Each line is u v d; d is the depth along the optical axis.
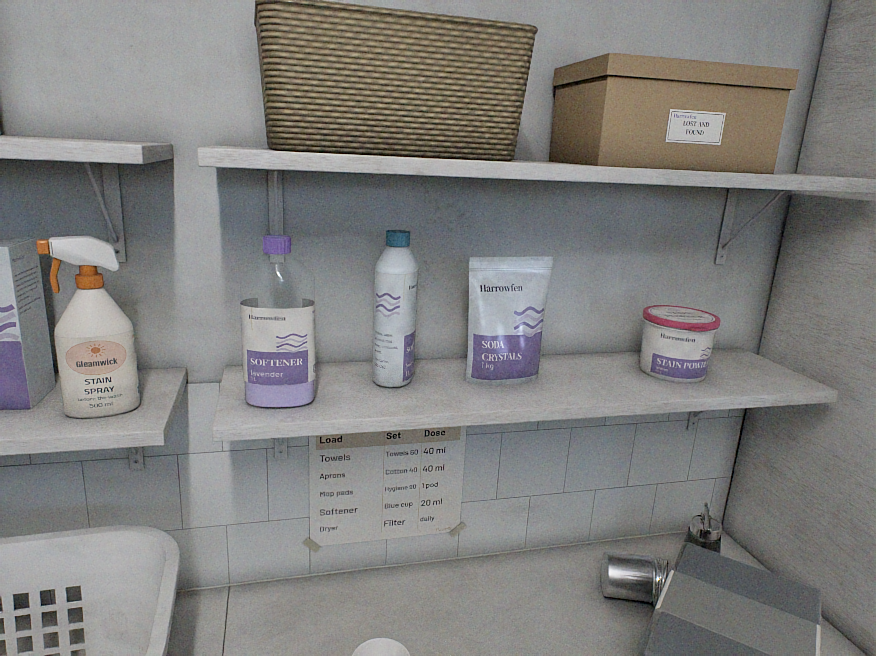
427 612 1.121
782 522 1.258
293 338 0.861
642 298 1.213
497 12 0.995
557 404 0.956
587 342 1.212
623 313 1.213
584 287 1.175
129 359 0.837
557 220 1.123
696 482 1.376
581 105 0.934
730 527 1.403
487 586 1.195
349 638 1.053
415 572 1.224
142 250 0.967
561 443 1.257
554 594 1.183
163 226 0.965
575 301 1.179
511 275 1.002
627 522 1.360
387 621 1.095
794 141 1.196
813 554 1.186
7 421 0.809
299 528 1.167
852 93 1.086
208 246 0.989
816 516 1.177
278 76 0.742
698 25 1.083
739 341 1.301
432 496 1.215
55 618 1.063
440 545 1.256
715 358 1.219
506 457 1.234
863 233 1.071
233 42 0.916
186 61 0.908
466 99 0.811
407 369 0.989
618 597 1.159
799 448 1.213
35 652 0.906
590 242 1.151
